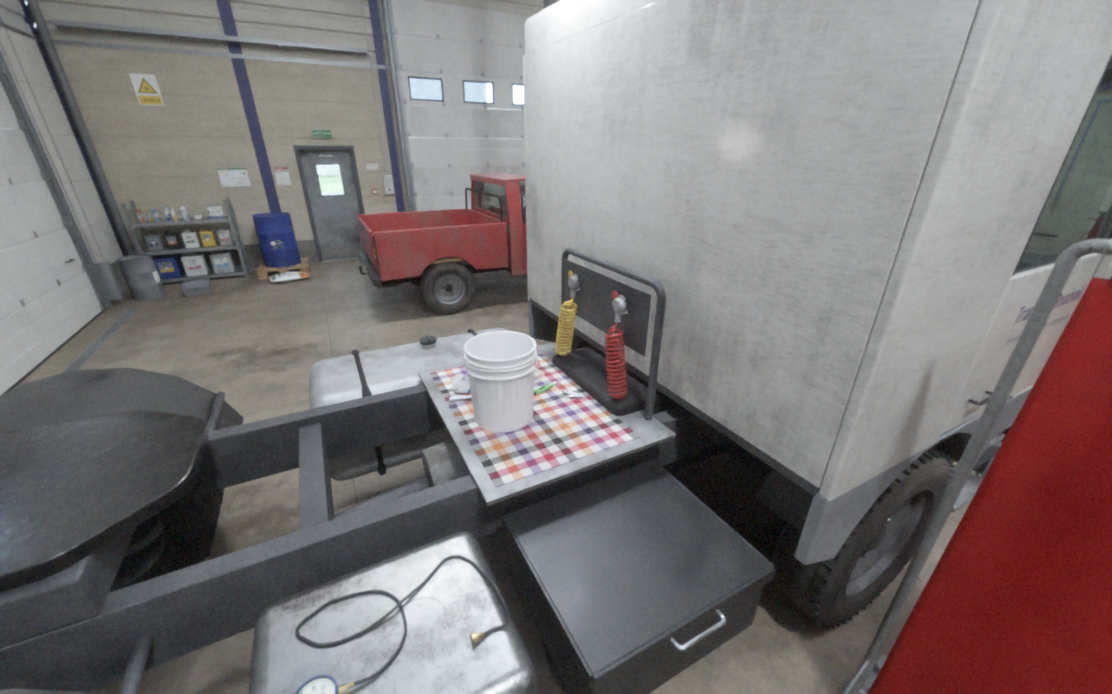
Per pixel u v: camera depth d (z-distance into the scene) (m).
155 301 6.547
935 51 0.967
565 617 1.295
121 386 2.127
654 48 1.687
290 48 7.417
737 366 1.626
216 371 4.528
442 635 1.187
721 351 1.680
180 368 4.586
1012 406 2.025
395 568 1.375
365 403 2.143
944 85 0.965
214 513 2.236
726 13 1.393
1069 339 1.040
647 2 1.673
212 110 7.231
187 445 1.533
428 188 9.174
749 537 2.627
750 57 1.350
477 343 1.962
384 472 2.482
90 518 1.232
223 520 2.730
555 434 1.882
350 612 1.245
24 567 1.088
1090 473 1.054
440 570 1.369
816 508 1.447
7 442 1.544
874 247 1.148
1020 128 1.091
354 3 7.592
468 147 9.246
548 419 1.985
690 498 1.736
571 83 2.220
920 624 1.458
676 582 1.401
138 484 1.356
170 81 6.882
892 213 1.098
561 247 2.639
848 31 1.106
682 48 1.570
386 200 8.942
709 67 1.486
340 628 1.203
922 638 1.464
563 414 2.023
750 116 1.387
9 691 1.012
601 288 2.089
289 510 2.807
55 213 5.482
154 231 7.448
